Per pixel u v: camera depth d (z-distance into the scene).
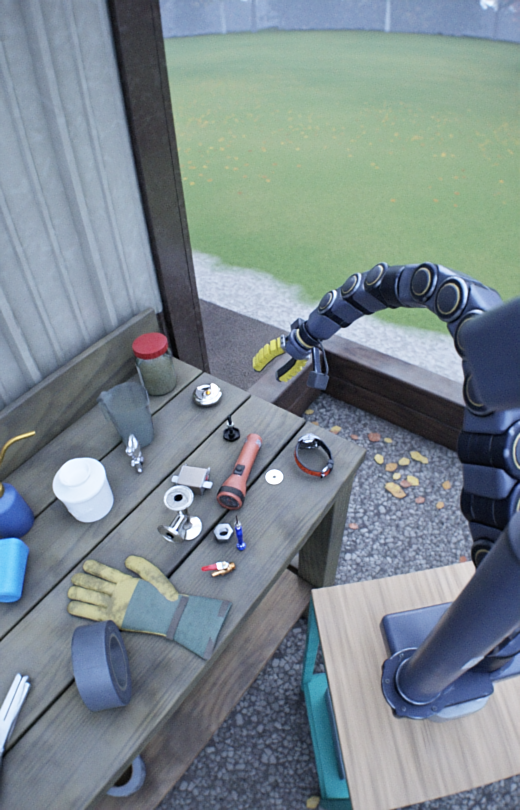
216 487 0.908
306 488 0.899
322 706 1.201
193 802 1.133
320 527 1.074
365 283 0.629
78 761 0.563
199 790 1.157
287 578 1.329
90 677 0.551
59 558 0.803
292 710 1.321
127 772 0.960
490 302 0.445
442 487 1.896
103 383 1.079
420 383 1.951
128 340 1.092
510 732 0.607
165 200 1.027
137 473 0.940
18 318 0.867
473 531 0.445
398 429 2.138
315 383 0.711
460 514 1.798
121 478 0.932
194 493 0.895
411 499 1.863
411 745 0.612
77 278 0.947
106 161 0.878
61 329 0.967
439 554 1.680
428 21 40.759
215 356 2.577
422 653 0.426
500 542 0.276
